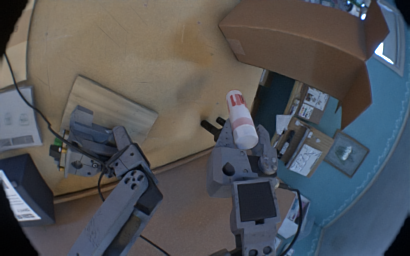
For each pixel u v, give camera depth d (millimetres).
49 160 112
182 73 249
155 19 162
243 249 61
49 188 109
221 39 270
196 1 185
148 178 117
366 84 89
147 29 163
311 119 1395
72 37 90
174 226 224
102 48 131
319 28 130
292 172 1729
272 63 257
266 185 89
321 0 927
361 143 978
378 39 51
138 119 214
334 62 136
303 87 1221
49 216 69
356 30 94
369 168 864
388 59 498
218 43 271
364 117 932
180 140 332
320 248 932
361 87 104
